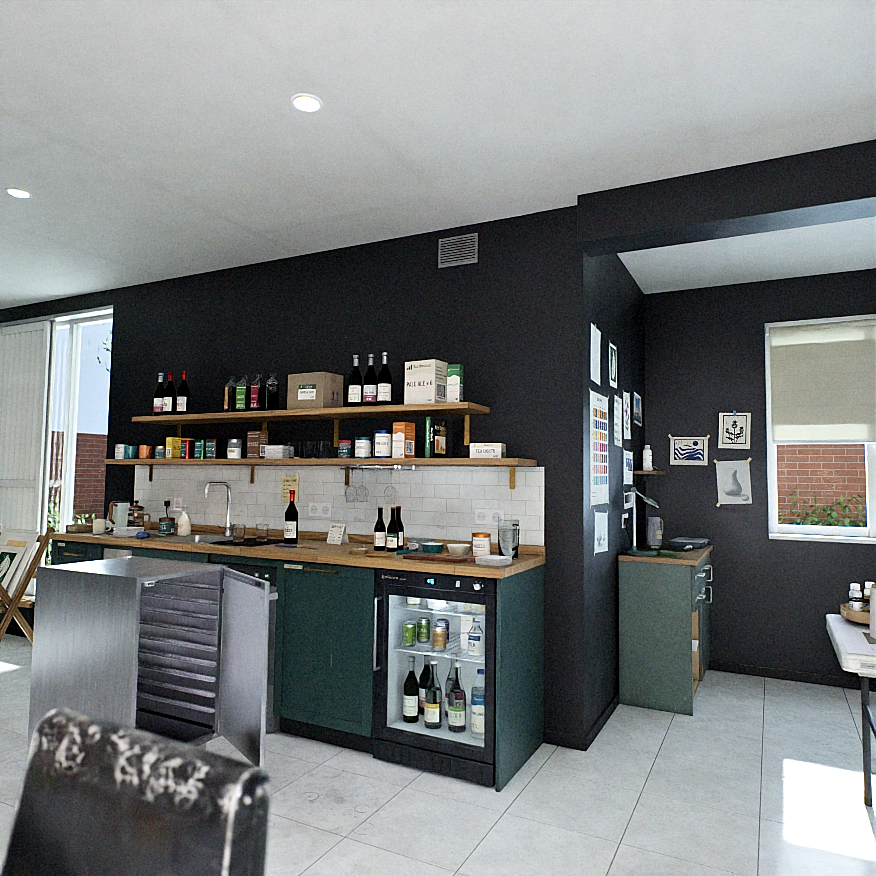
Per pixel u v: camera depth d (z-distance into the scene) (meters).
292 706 3.252
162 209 3.483
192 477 4.476
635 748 3.202
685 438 4.739
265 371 4.246
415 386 3.460
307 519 4.008
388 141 2.747
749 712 3.726
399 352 3.790
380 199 3.321
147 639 3.069
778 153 2.803
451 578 2.900
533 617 3.153
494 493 3.459
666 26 2.030
